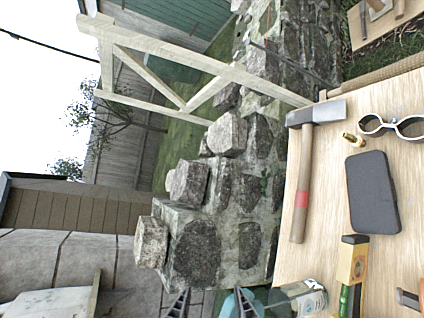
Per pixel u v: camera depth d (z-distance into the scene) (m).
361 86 0.437
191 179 0.602
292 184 0.530
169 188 0.820
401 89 0.327
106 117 4.554
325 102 0.437
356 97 0.402
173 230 0.557
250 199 0.620
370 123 0.367
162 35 2.914
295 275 0.455
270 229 0.670
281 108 0.735
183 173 0.634
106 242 0.841
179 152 3.403
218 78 0.650
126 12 2.490
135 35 0.456
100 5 2.401
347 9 0.983
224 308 0.299
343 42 0.966
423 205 0.276
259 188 0.638
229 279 0.594
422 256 0.268
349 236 0.318
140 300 0.815
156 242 0.543
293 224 0.461
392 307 0.286
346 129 0.414
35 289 0.653
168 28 2.751
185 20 2.541
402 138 0.314
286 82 0.738
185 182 0.601
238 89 0.994
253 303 0.319
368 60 0.853
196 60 0.524
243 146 0.669
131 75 4.915
